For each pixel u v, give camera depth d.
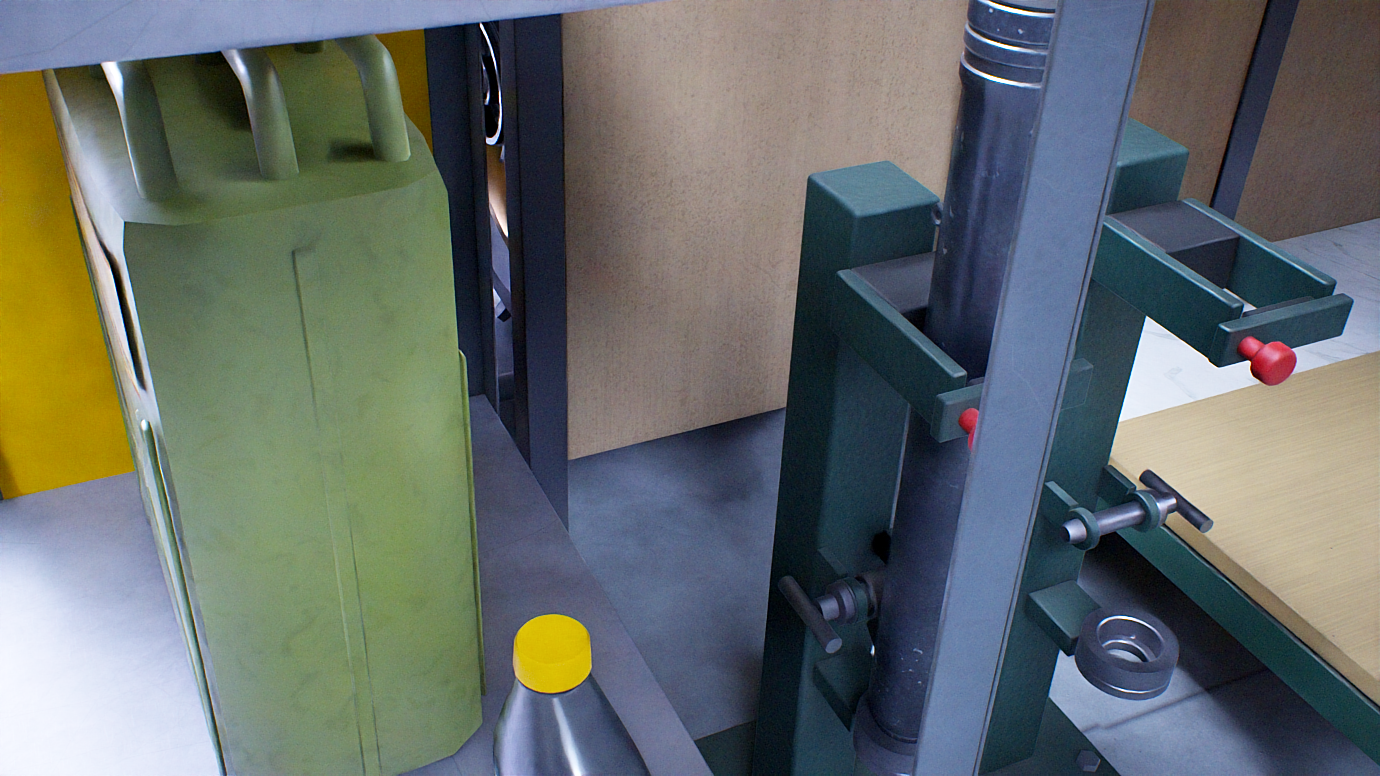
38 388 1.120
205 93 0.745
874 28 1.225
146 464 0.791
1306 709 1.260
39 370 1.112
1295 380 1.318
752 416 1.620
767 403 1.411
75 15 0.281
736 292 1.316
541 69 1.102
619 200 1.204
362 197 0.661
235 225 0.638
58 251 1.069
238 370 0.674
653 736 0.918
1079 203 0.435
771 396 1.408
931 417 0.734
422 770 0.888
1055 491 0.982
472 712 0.891
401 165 0.681
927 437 0.766
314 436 0.714
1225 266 0.862
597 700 0.669
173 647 0.973
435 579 0.805
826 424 0.870
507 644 0.985
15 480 1.153
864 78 1.249
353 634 0.795
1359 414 1.273
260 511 0.723
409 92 1.123
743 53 1.180
